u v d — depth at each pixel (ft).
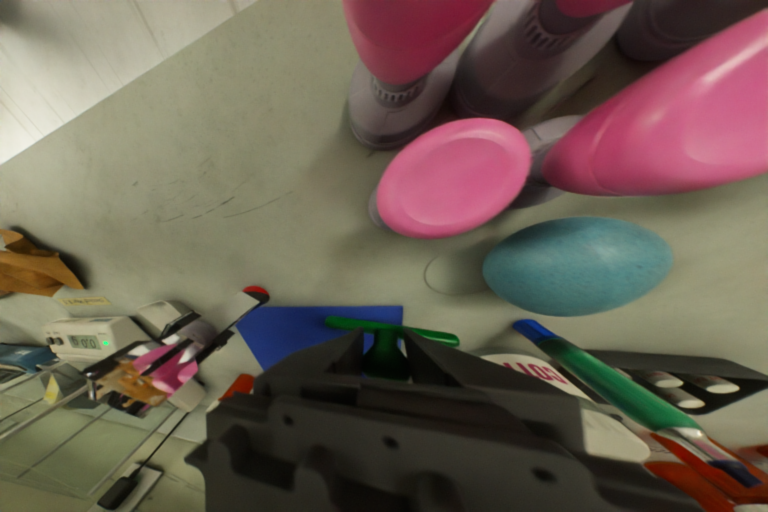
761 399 0.481
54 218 0.663
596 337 0.481
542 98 0.283
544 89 0.236
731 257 0.339
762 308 0.372
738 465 0.213
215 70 0.345
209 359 1.045
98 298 0.917
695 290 0.379
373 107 0.271
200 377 1.228
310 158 0.392
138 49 0.449
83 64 0.490
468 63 0.248
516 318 0.499
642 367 0.434
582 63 0.219
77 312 1.065
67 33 0.460
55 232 0.705
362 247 0.479
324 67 0.313
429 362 0.213
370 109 0.274
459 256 0.440
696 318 0.407
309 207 0.450
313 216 0.460
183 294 0.754
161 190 0.509
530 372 0.465
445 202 0.181
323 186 0.417
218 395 1.352
